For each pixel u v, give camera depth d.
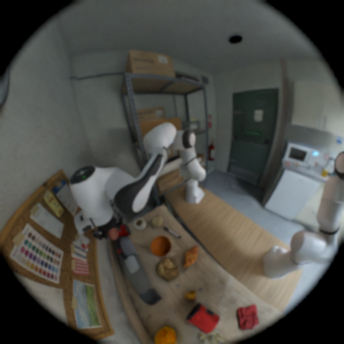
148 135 0.335
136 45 0.554
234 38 0.394
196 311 0.101
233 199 1.483
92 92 0.625
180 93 1.152
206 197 0.839
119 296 0.154
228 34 0.370
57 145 0.280
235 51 0.610
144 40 0.506
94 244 0.269
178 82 0.771
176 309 0.137
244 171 1.864
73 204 0.275
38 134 0.159
